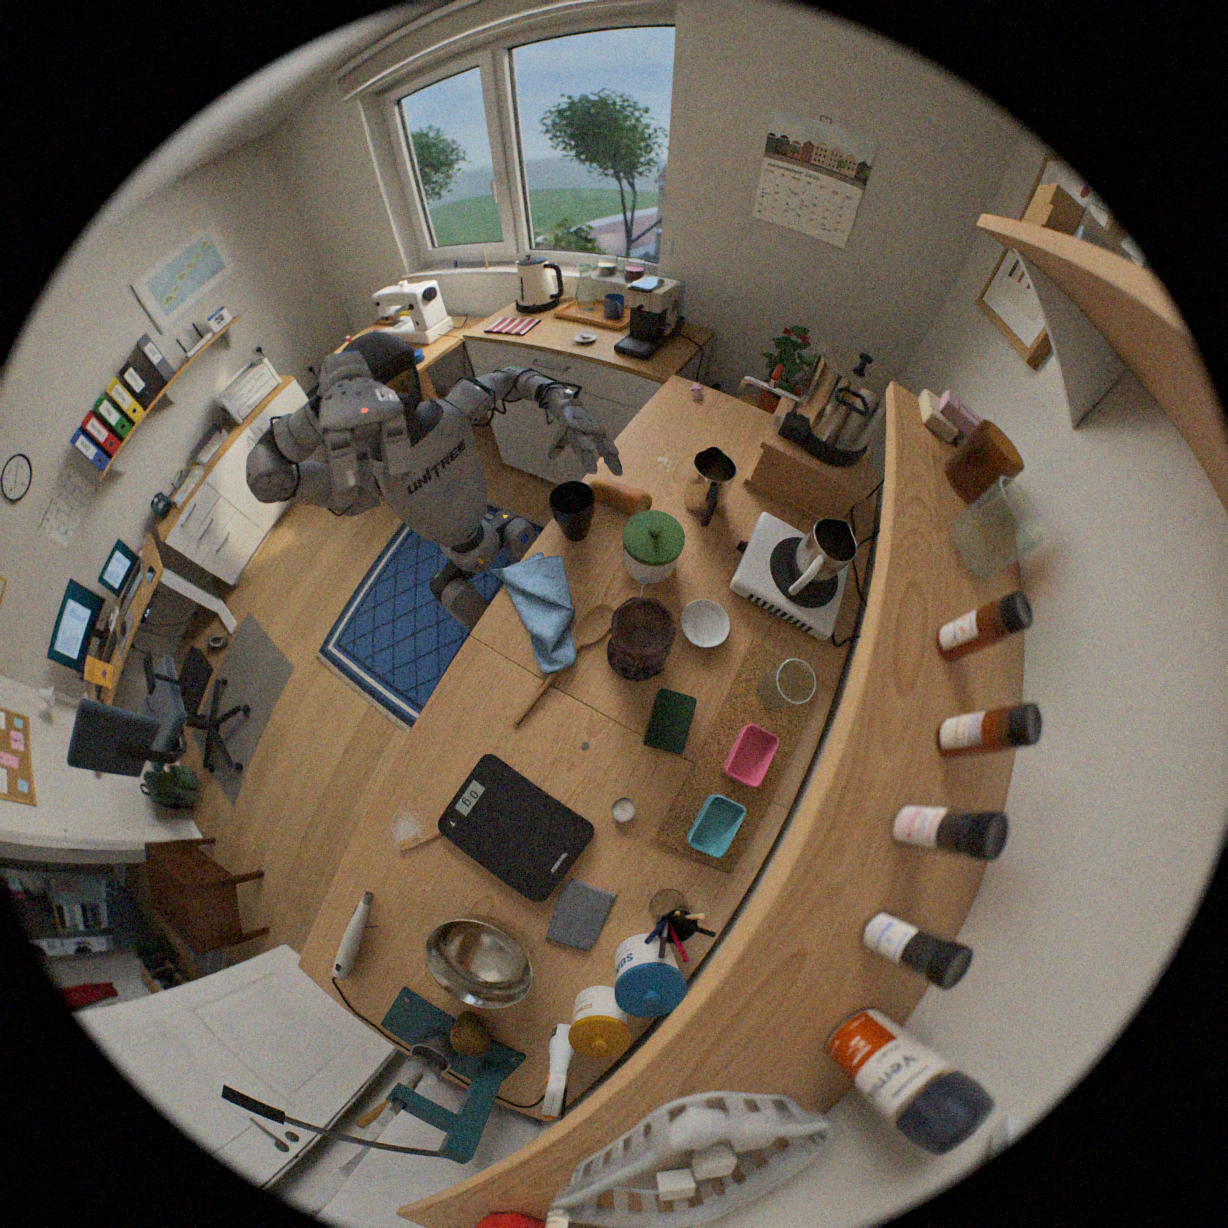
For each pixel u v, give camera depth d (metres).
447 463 0.581
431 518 0.648
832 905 0.166
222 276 0.643
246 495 1.490
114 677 0.763
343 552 1.753
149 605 0.922
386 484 0.331
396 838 0.526
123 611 0.869
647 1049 0.143
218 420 1.271
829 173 0.342
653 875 0.514
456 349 1.621
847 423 0.513
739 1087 0.114
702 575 0.683
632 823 0.544
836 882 0.172
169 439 0.984
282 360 1.462
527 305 1.091
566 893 0.499
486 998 0.380
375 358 0.348
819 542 0.599
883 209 0.358
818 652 0.632
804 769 0.564
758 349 1.066
